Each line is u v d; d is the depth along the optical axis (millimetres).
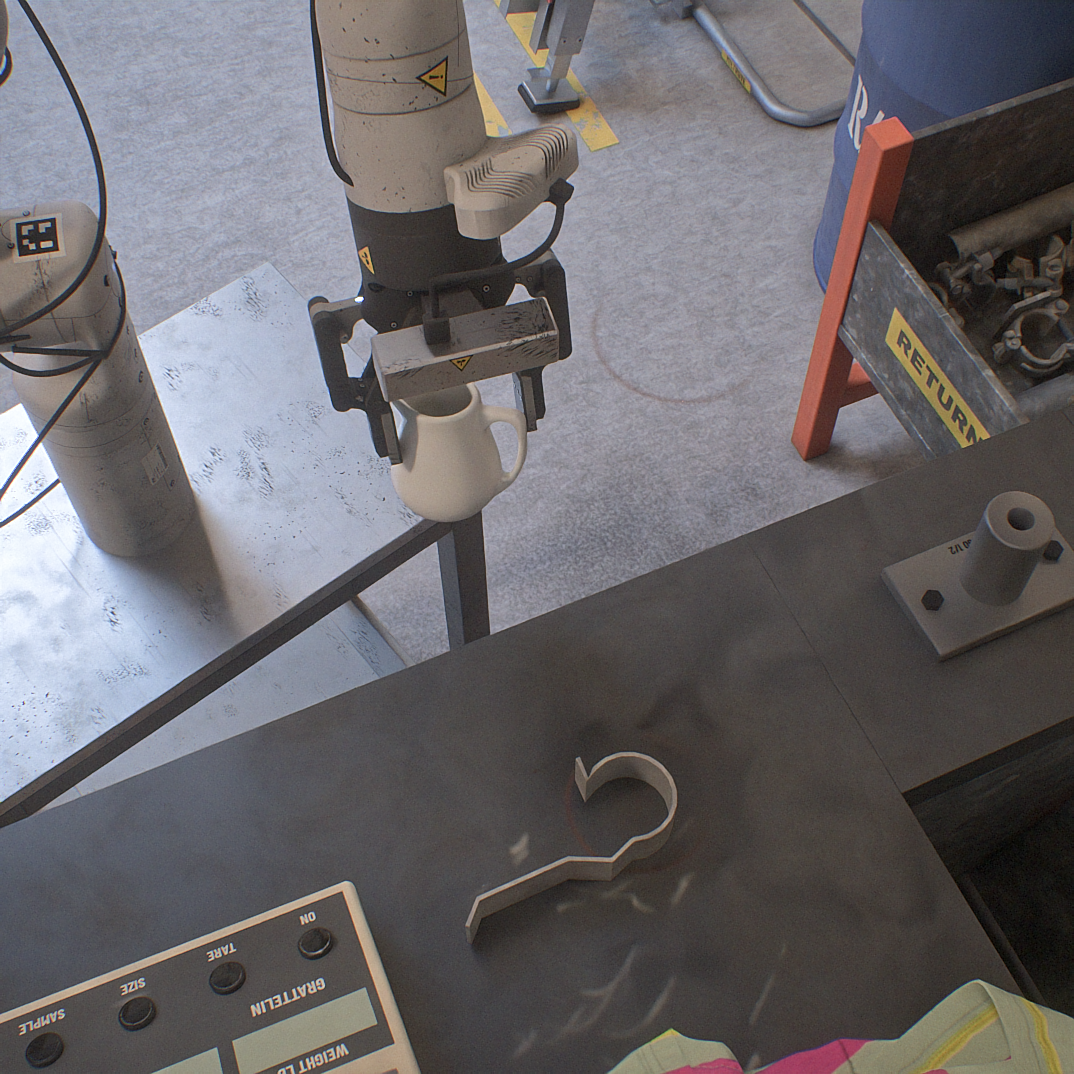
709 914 868
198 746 1625
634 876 879
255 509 1242
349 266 2312
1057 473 1028
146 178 2409
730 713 934
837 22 2603
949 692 941
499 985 846
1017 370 1816
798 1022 836
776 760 918
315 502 1245
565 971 851
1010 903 1151
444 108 715
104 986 797
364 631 1812
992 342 1852
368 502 1245
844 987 846
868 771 914
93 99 2504
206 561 1216
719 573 986
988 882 1166
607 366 2211
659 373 2204
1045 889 1127
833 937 861
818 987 846
